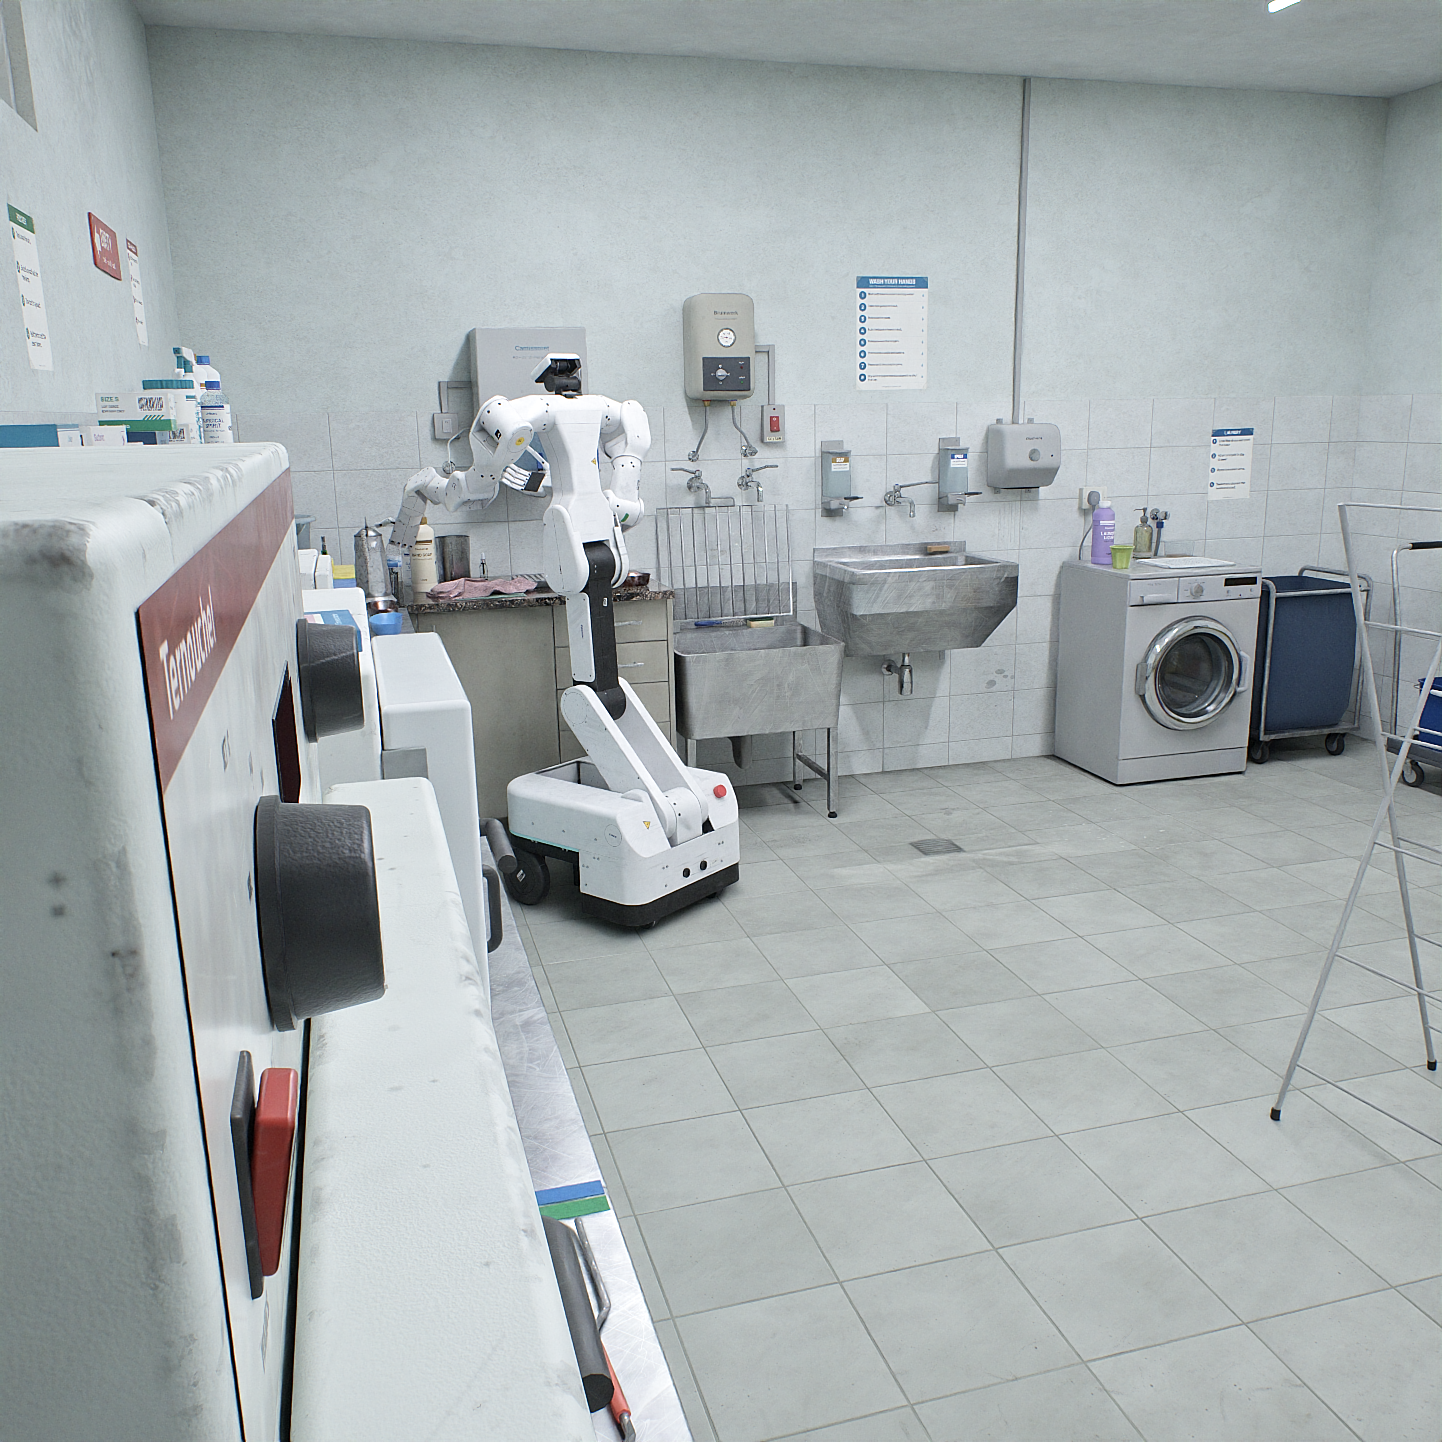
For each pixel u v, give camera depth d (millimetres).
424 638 1160
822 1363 2056
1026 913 3864
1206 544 5599
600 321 4673
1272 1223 2386
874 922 3817
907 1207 2454
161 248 4014
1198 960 3517
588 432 3799
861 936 3717
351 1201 247
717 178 4676
